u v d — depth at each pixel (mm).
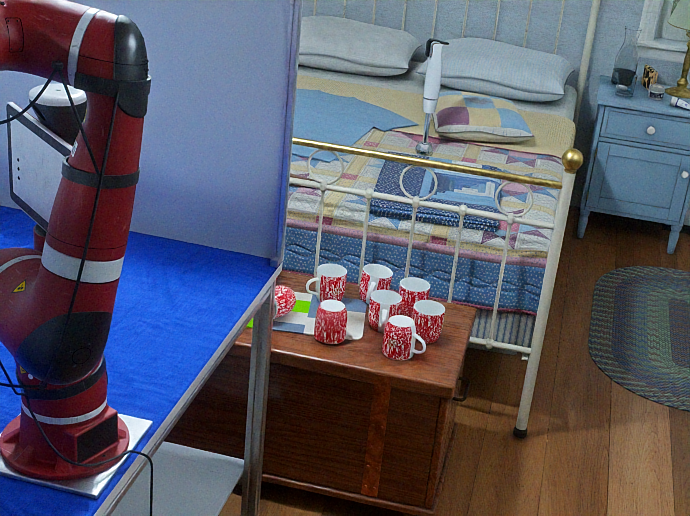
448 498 3129
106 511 1790
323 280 3039
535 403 3627
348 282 3417
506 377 3759
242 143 2478
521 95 4551
